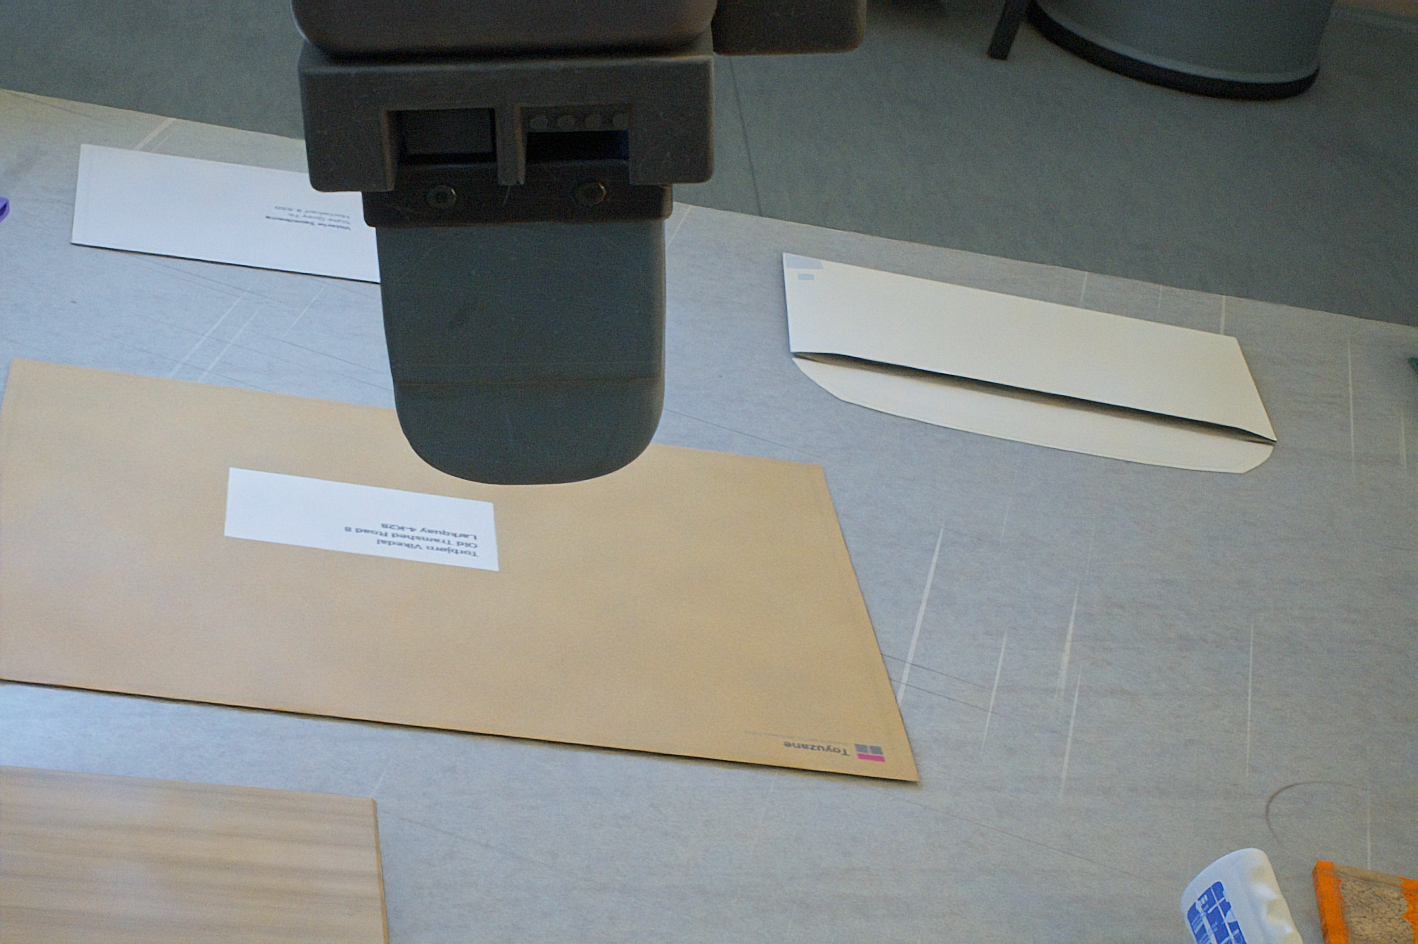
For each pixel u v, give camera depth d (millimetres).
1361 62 4164
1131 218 3425
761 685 961
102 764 856
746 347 1203
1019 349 1240
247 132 1300
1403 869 946
